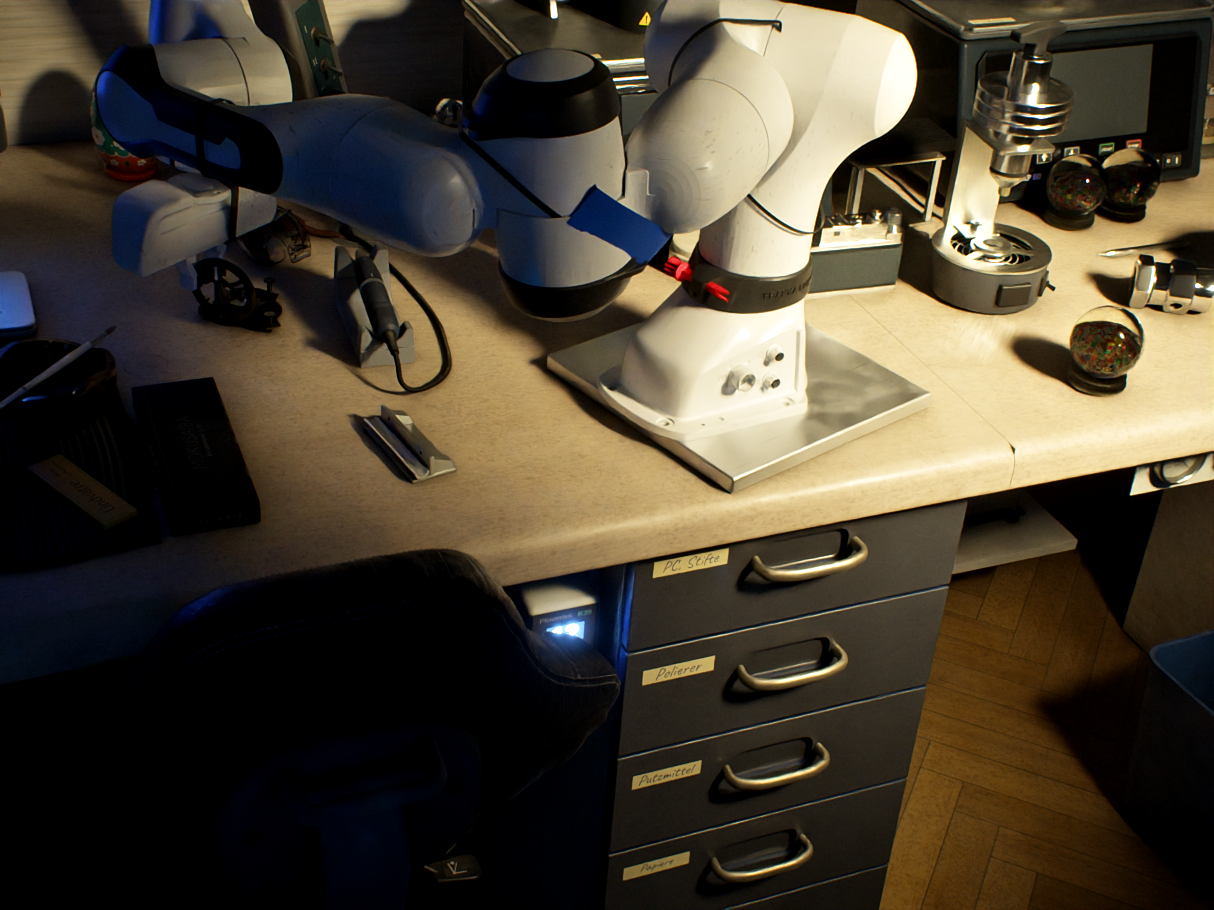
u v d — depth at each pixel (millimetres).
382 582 1236
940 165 2076
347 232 1988
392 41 2254
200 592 1400
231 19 1537
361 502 1522
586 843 1868
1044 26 1784
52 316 1773
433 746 1292
